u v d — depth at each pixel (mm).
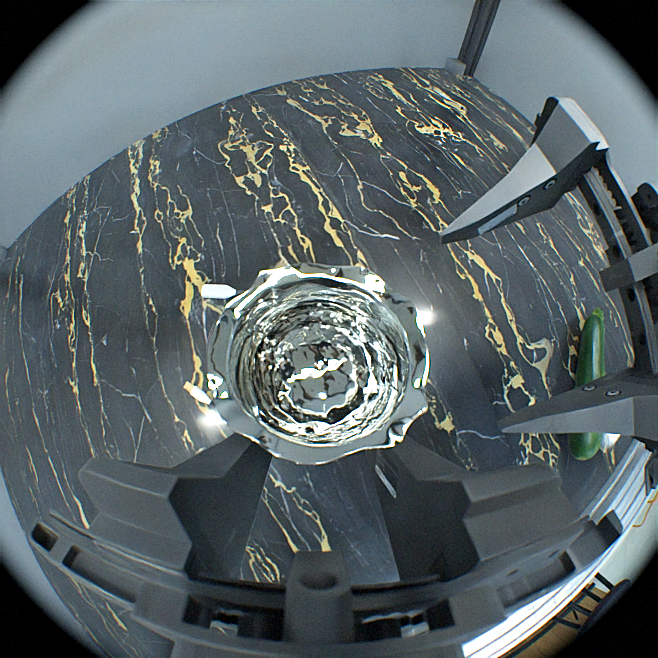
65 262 288
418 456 76
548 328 264
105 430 230
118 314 266
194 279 276
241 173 317
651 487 147
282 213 298
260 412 86
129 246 290
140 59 215
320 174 315
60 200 327
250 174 317
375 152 329
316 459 70
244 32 257
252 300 96
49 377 242
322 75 401
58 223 311
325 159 323
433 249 287
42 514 184
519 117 395
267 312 102
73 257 289
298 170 318
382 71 413
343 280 104
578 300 275
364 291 103
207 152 333
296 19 262
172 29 194
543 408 82
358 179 314
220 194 308
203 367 252
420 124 354
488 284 277
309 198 304
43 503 190
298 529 211
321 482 225
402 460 74
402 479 73
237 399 80
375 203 303
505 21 237
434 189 312
